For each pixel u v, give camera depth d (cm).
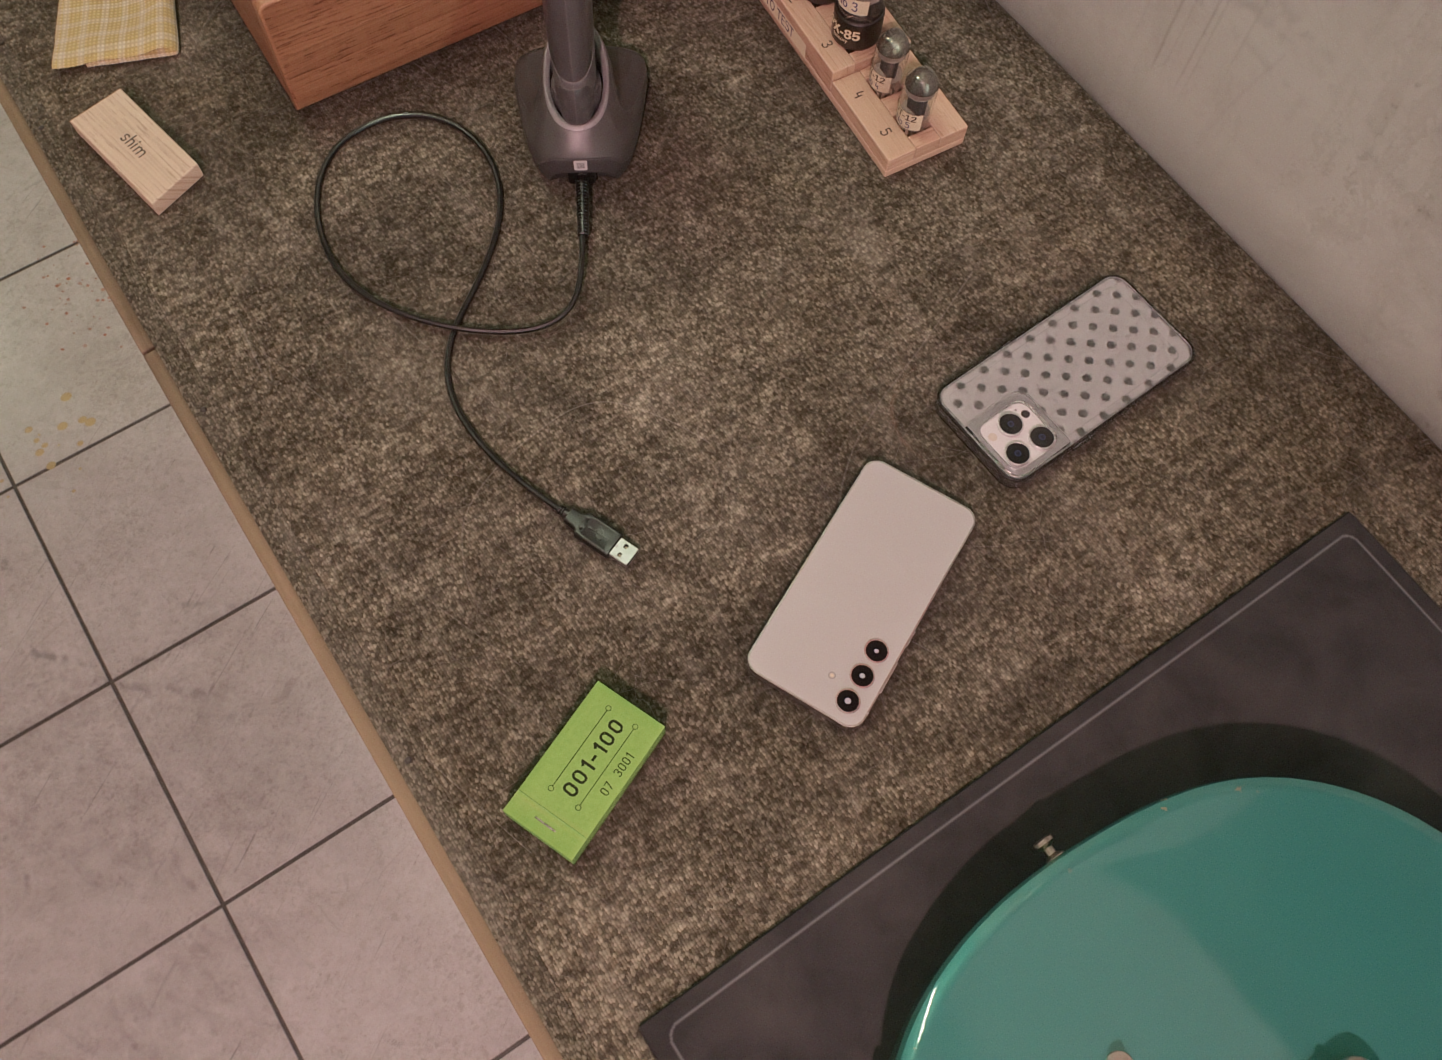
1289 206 73.2
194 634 148.9
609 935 60.5
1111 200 78.9
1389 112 64.1
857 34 78.8
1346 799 59.0
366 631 66.3
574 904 61.0
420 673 65.4
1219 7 69.9
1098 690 66.1
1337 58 65.1
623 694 65.2
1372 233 69.1
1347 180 68.6
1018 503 70.3
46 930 134.9
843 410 72.4
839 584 67.2
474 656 65.9
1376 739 65.1
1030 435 70.7
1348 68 64.8
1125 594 68.3
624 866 61.8
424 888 137.8
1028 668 66.4
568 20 67.7
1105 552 69.3
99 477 156.5
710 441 71.4
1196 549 69.5
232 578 151.6
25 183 174.1
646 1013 59.1
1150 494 70.8
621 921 60.7
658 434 71.5
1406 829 58.3
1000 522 69.8
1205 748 64.6
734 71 82.3
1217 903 56.8
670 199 78.1
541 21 83.6
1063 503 70.4
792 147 80.0
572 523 68.3
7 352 163.3
